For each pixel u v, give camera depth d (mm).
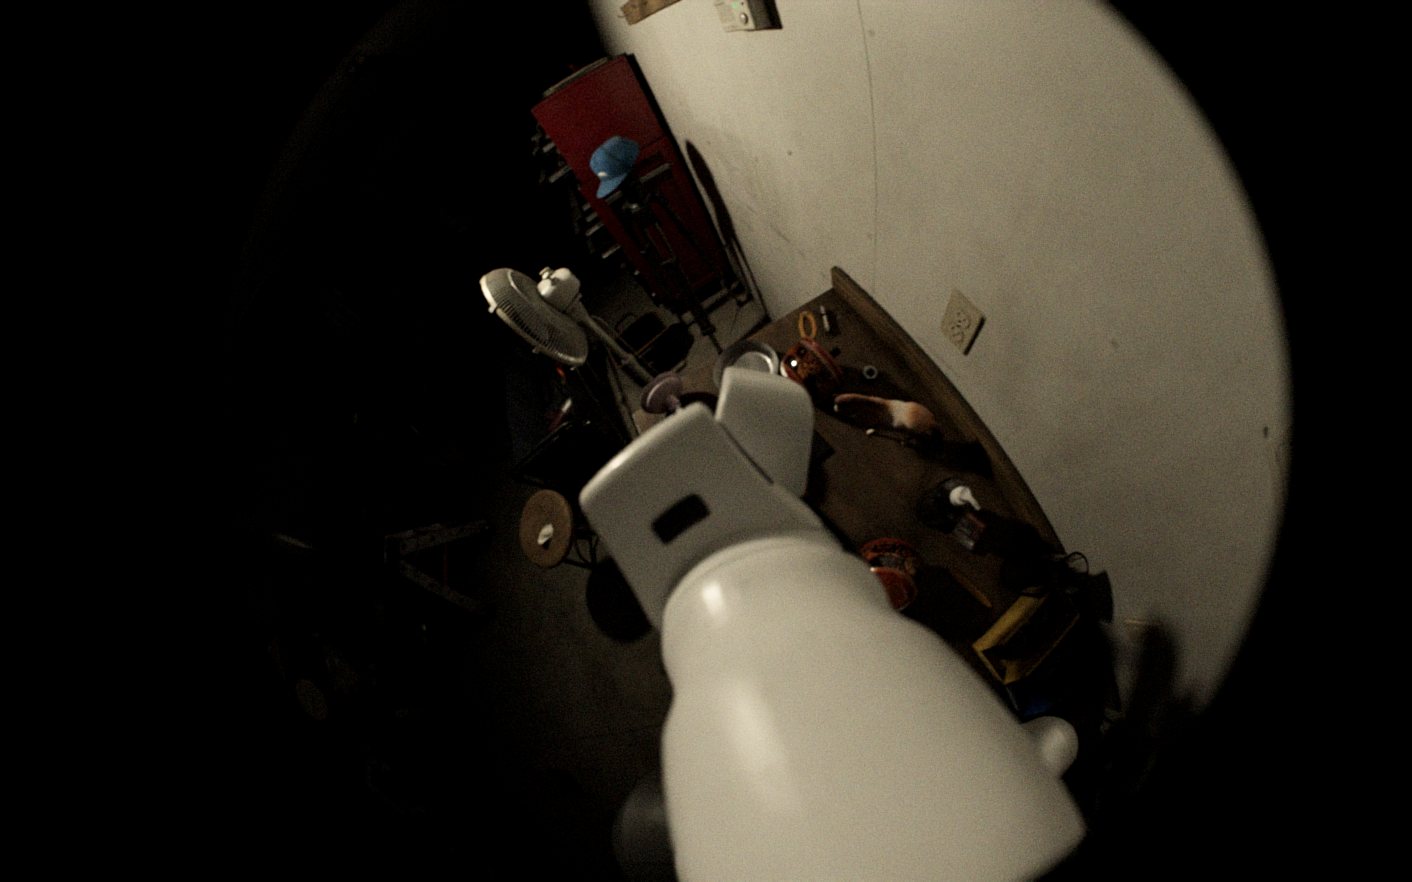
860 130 370
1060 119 118
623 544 116
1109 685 235
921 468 611
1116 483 255
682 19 408
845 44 245
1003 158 212
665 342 1828
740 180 928
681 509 115
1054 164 161
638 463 119
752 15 265
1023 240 261
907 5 132
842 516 621
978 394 520
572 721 1315
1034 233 240
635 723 1265
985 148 222
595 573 1643
